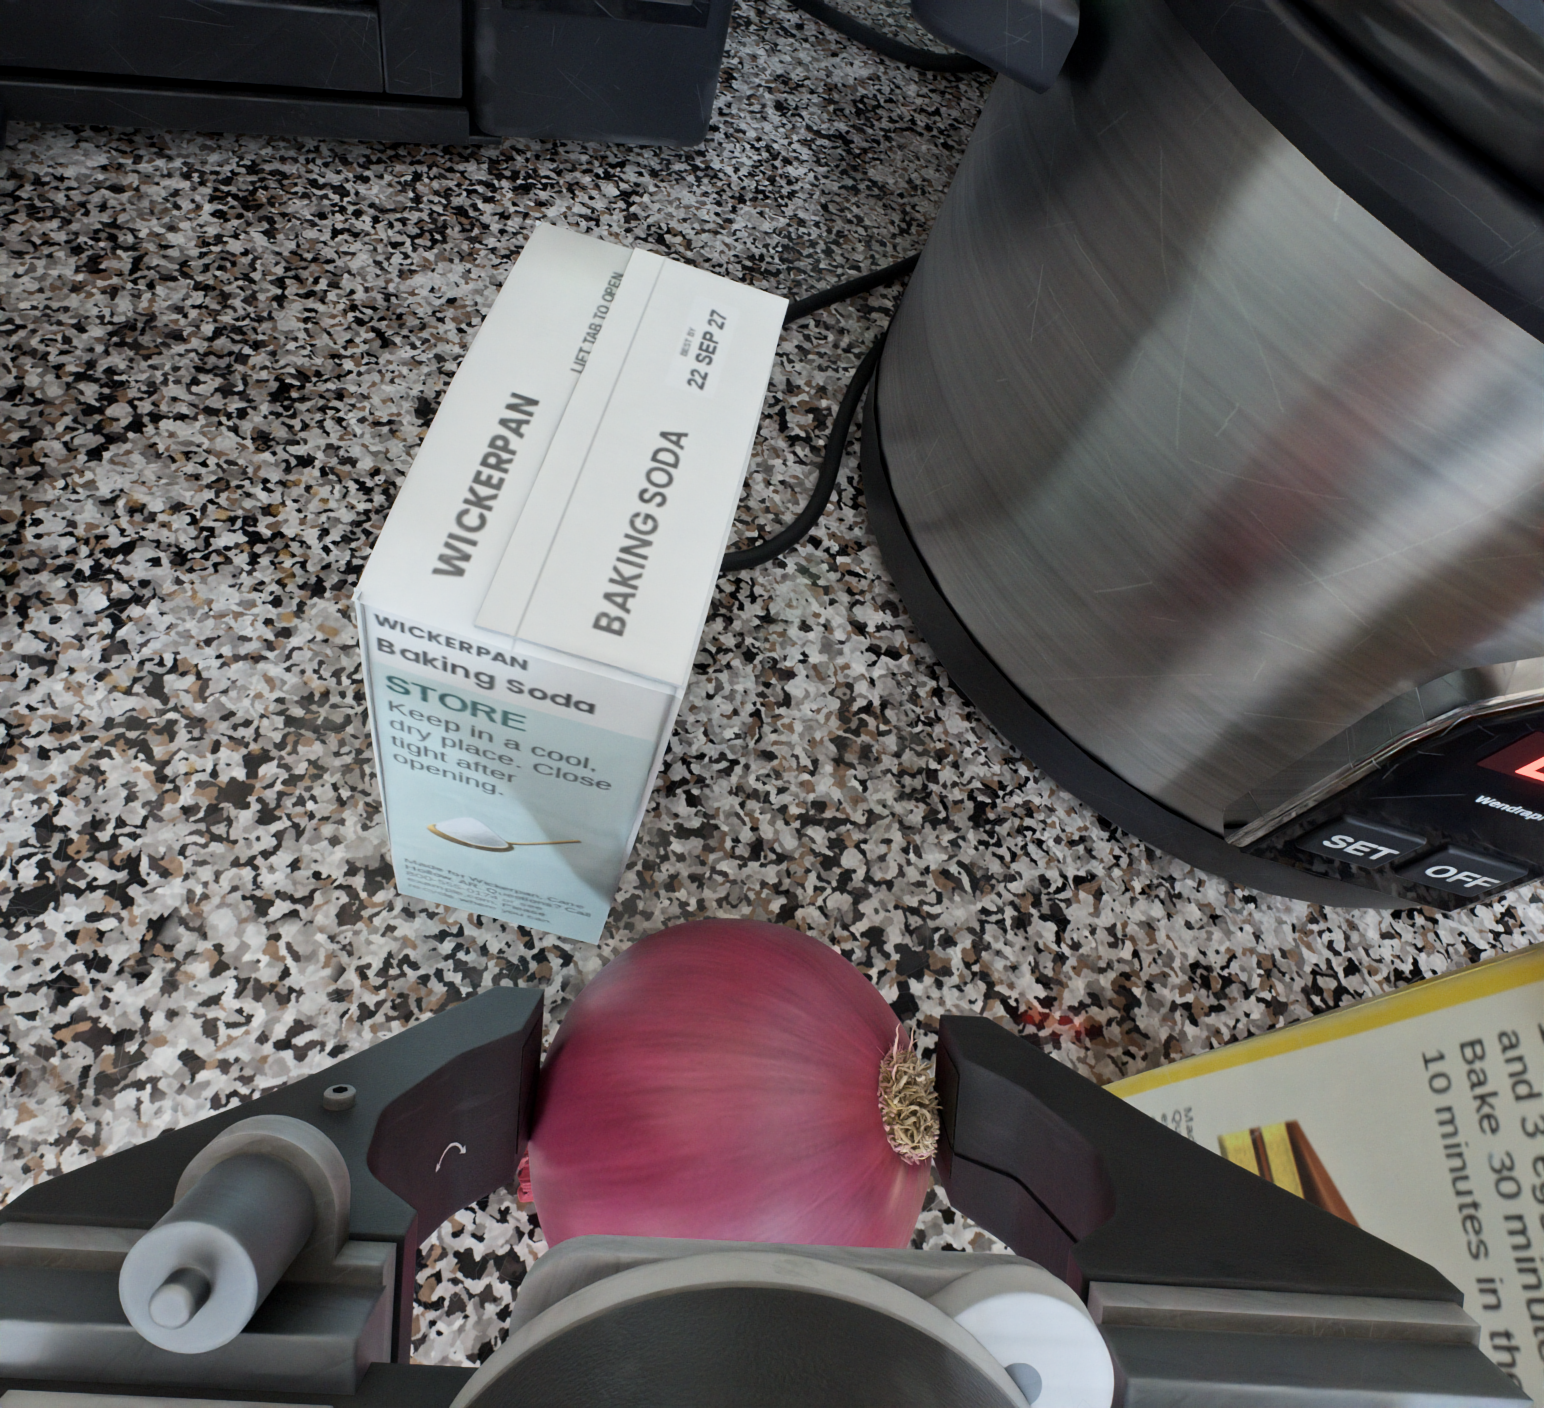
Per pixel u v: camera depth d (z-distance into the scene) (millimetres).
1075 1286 111
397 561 139
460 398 155
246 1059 211
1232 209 173
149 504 268
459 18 309
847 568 316
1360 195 155
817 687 291
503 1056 161
